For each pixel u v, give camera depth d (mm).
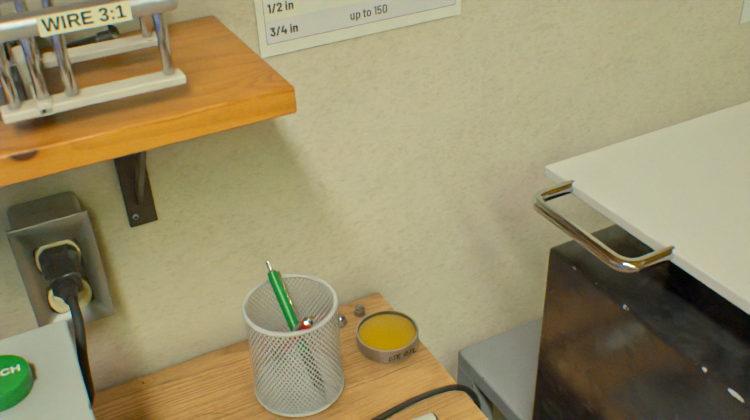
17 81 469
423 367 752
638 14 842
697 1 873
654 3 845
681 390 520
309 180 747
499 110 815
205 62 540
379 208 803
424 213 835
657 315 540
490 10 750
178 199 692
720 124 658
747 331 523
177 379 753
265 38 657
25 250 599
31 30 421
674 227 535
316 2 663
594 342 594
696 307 545
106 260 688
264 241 756
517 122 835
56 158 449
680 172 596
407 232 837
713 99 967
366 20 693
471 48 761
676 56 900
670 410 536
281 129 707
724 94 972
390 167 785
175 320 752
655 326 531
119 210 671
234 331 792
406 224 831
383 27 704
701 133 647
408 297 884
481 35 759
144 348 751
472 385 823
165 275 723
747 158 609
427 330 925
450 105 782
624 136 924
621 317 556
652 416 555
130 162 651
